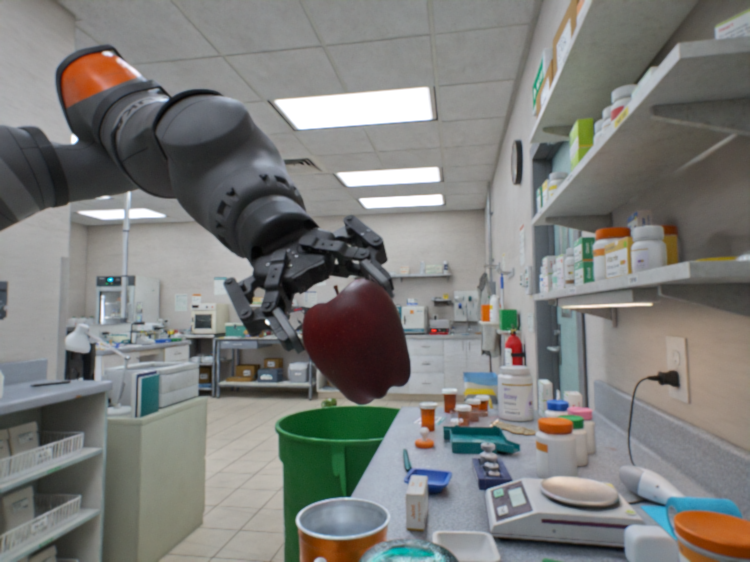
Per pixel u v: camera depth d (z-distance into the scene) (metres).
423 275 6.949
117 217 7.576
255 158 0.511
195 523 2.727
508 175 3.948
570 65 1.072
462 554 0.629
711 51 0.524
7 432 1.810
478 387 4.793
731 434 0.805
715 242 0.839
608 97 1.235
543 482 0.743
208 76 3.069
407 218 7.282
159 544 2.403
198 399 2.795
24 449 1.852
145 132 0.575
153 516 2.358
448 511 0.769
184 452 2.627
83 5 2.373
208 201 0.493
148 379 2.386
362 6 2.380
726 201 0.804
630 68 1.090
